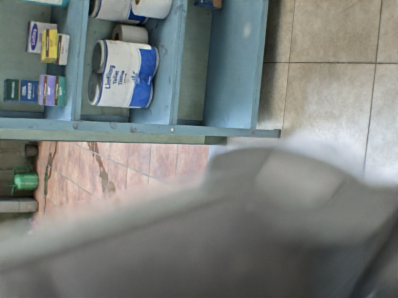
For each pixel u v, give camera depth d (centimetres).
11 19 165.6
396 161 144.1
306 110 176.6
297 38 180.8
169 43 164.5
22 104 171.8
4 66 166.8
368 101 153.2
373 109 151.5
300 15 179.5
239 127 186.0
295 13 181.7
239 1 187.1
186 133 167.3
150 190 279.5
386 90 147.4
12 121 138.0
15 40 167.4
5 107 169.0
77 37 144.4
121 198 314.0
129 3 172.2
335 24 165.0
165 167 265.0
